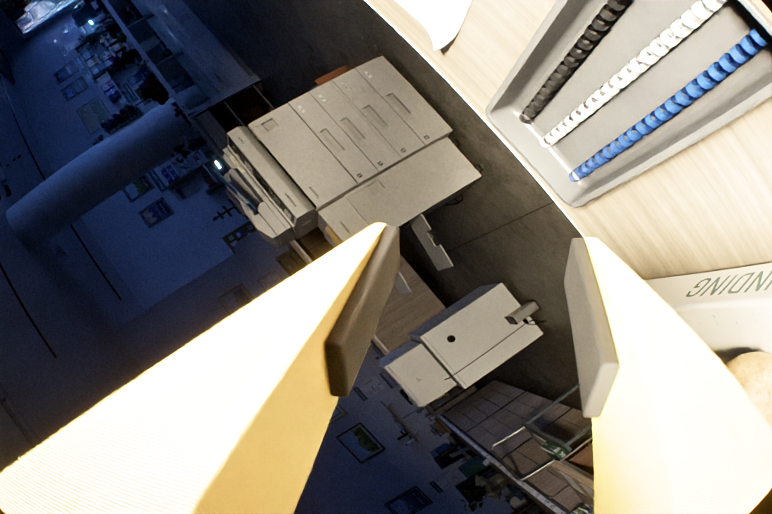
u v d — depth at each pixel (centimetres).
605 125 39.2
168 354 827.1
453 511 838.9
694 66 26.6
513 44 41.7
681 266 43.0
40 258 720.2
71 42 1149.6
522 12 37.3
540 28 33.0
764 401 24.0
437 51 53.0
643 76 31.5
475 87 52.4
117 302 948.2
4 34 1011.4
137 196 1119.5
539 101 42.4
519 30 39.5
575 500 277.6
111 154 704.3
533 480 336.6
